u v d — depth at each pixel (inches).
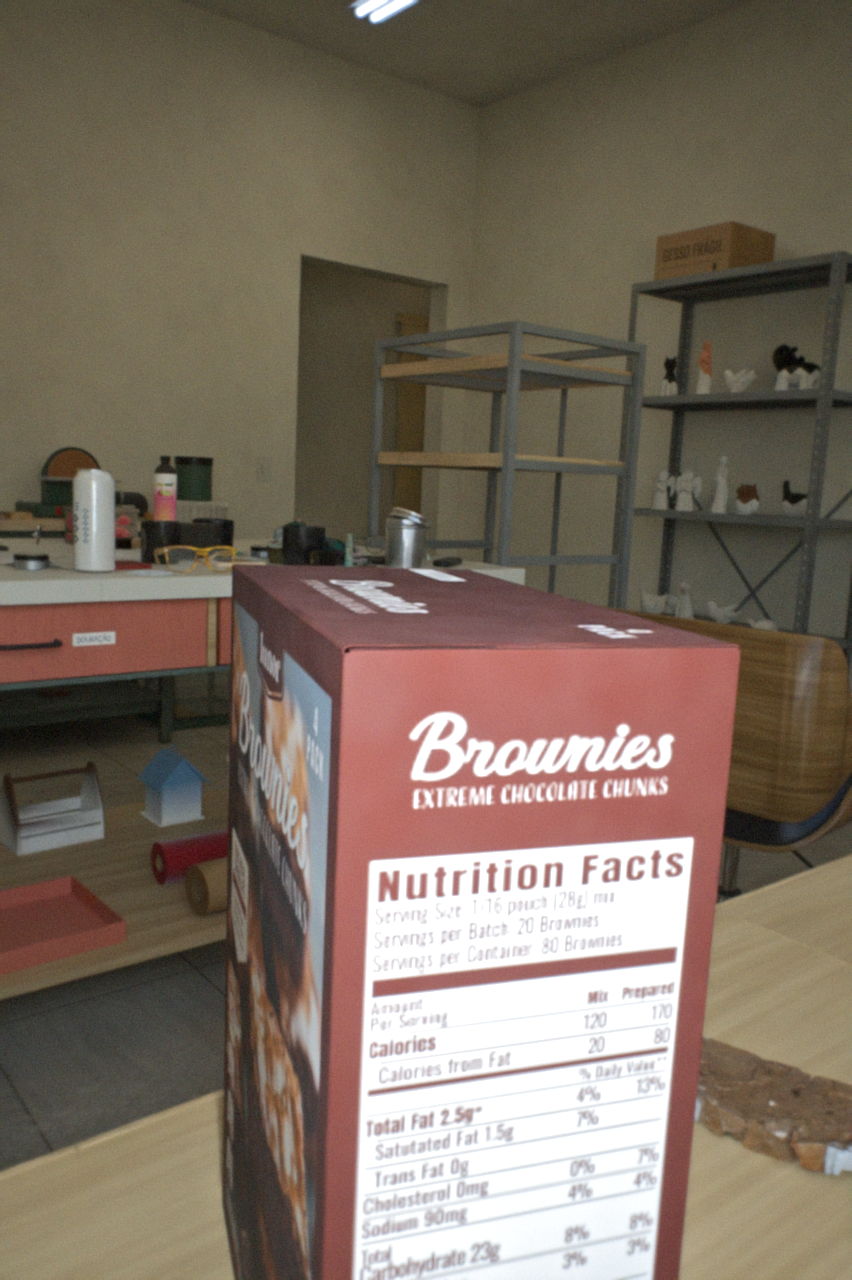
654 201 171.59
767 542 158.64
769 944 28.37
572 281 187.30
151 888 81.67
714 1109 19.84
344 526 262.61
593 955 9.59
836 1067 22.37
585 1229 10.11
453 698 8.71
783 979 26.35
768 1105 20.02
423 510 217.10
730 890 75.15
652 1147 10.20
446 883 8.99
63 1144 63.21
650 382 174.63
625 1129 10.05
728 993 25.47
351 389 257.53
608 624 10.66
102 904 75.00
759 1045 23.12
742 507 148.80
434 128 198.01
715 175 161.89
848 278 145.00
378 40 174.66
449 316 207.36
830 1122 19.49
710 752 9.62
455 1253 9.68
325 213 185.93
